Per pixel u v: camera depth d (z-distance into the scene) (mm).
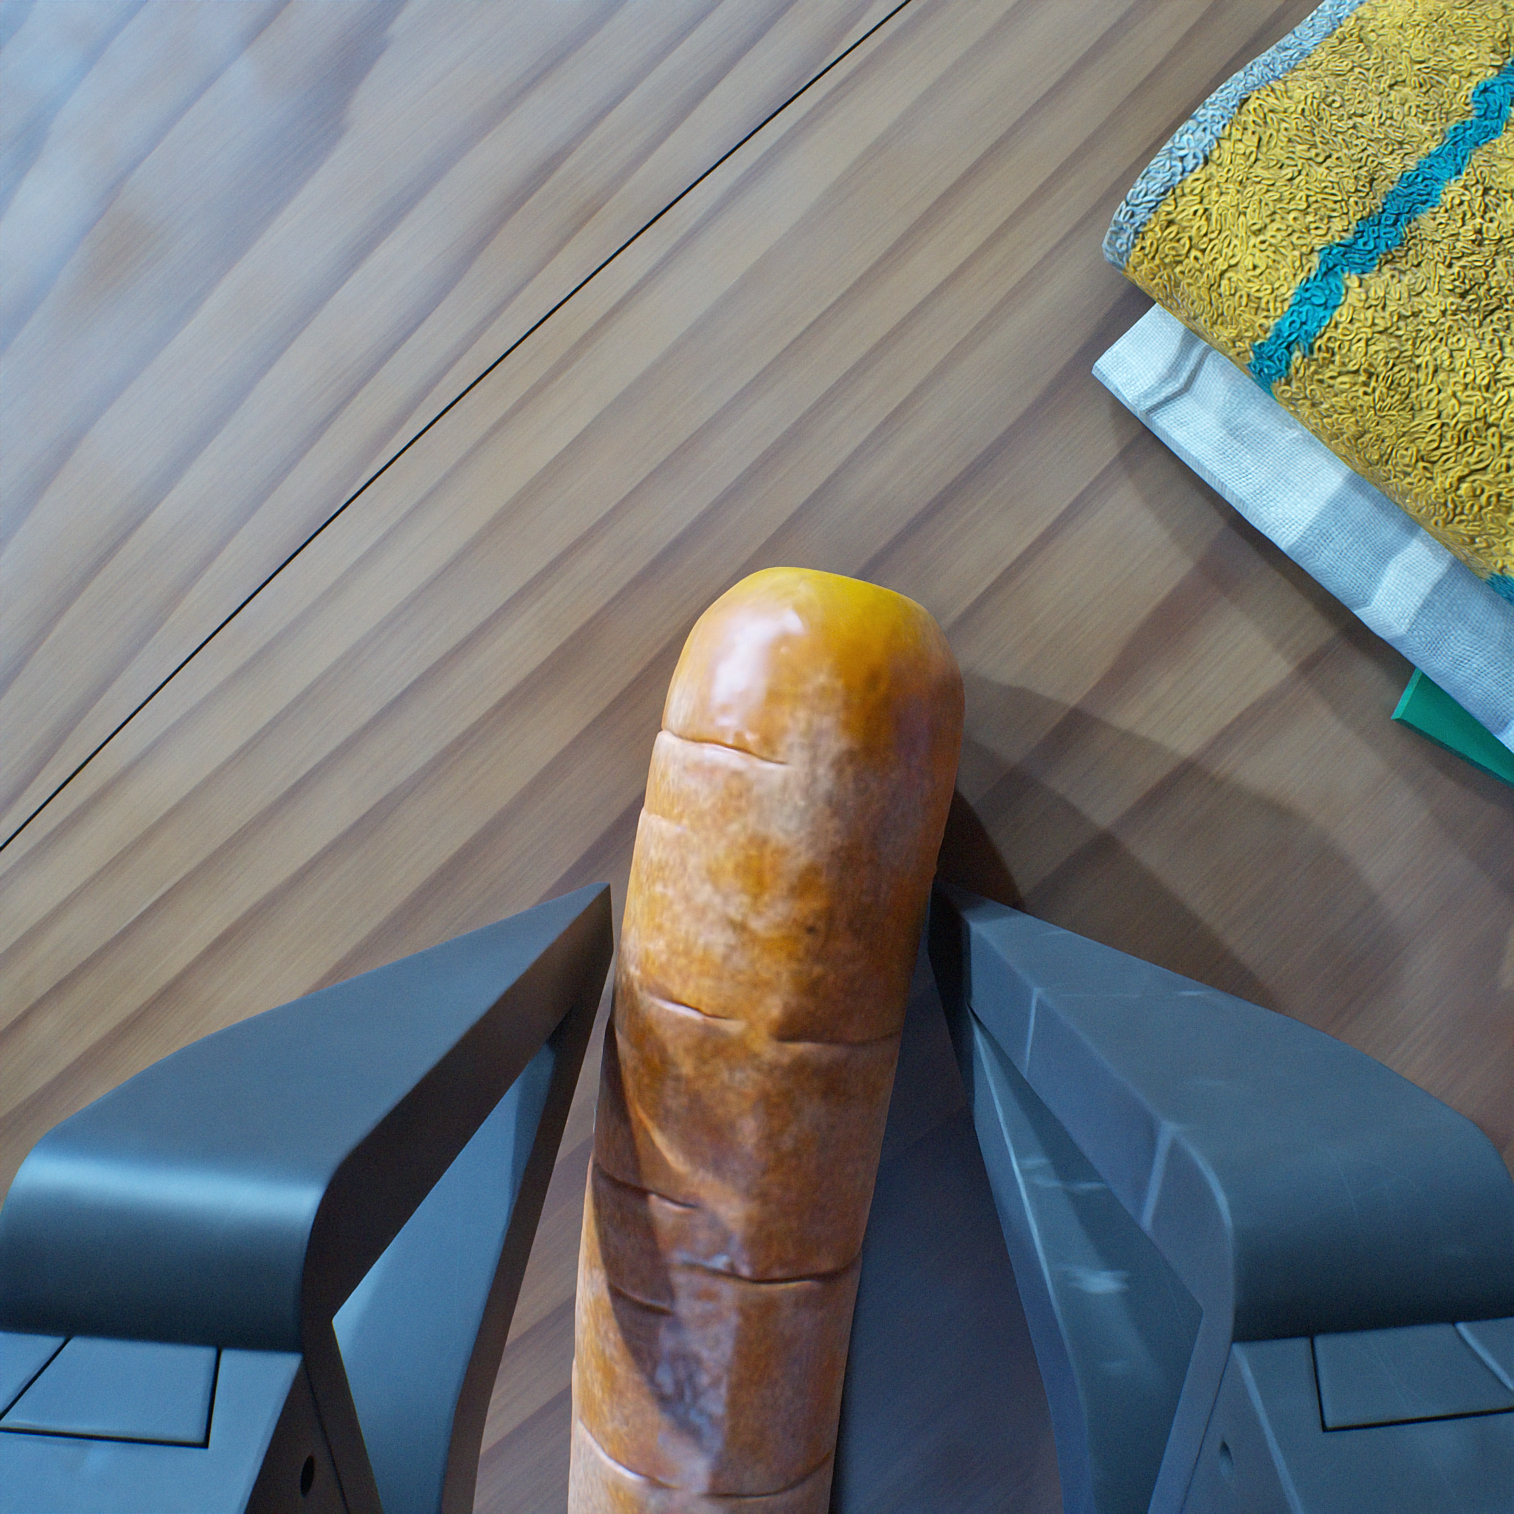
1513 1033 141
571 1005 122
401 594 160
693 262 164
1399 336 132
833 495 158
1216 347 148
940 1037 146
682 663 130
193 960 154
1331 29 147
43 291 172
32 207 174
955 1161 144
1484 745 143
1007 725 152
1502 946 143
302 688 159
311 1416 63
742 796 119
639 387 162
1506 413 128
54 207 174
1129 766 150
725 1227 114
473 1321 94
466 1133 90
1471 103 141
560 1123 119
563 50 171
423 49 173
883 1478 138
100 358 169
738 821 119
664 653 156
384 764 156
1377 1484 56
